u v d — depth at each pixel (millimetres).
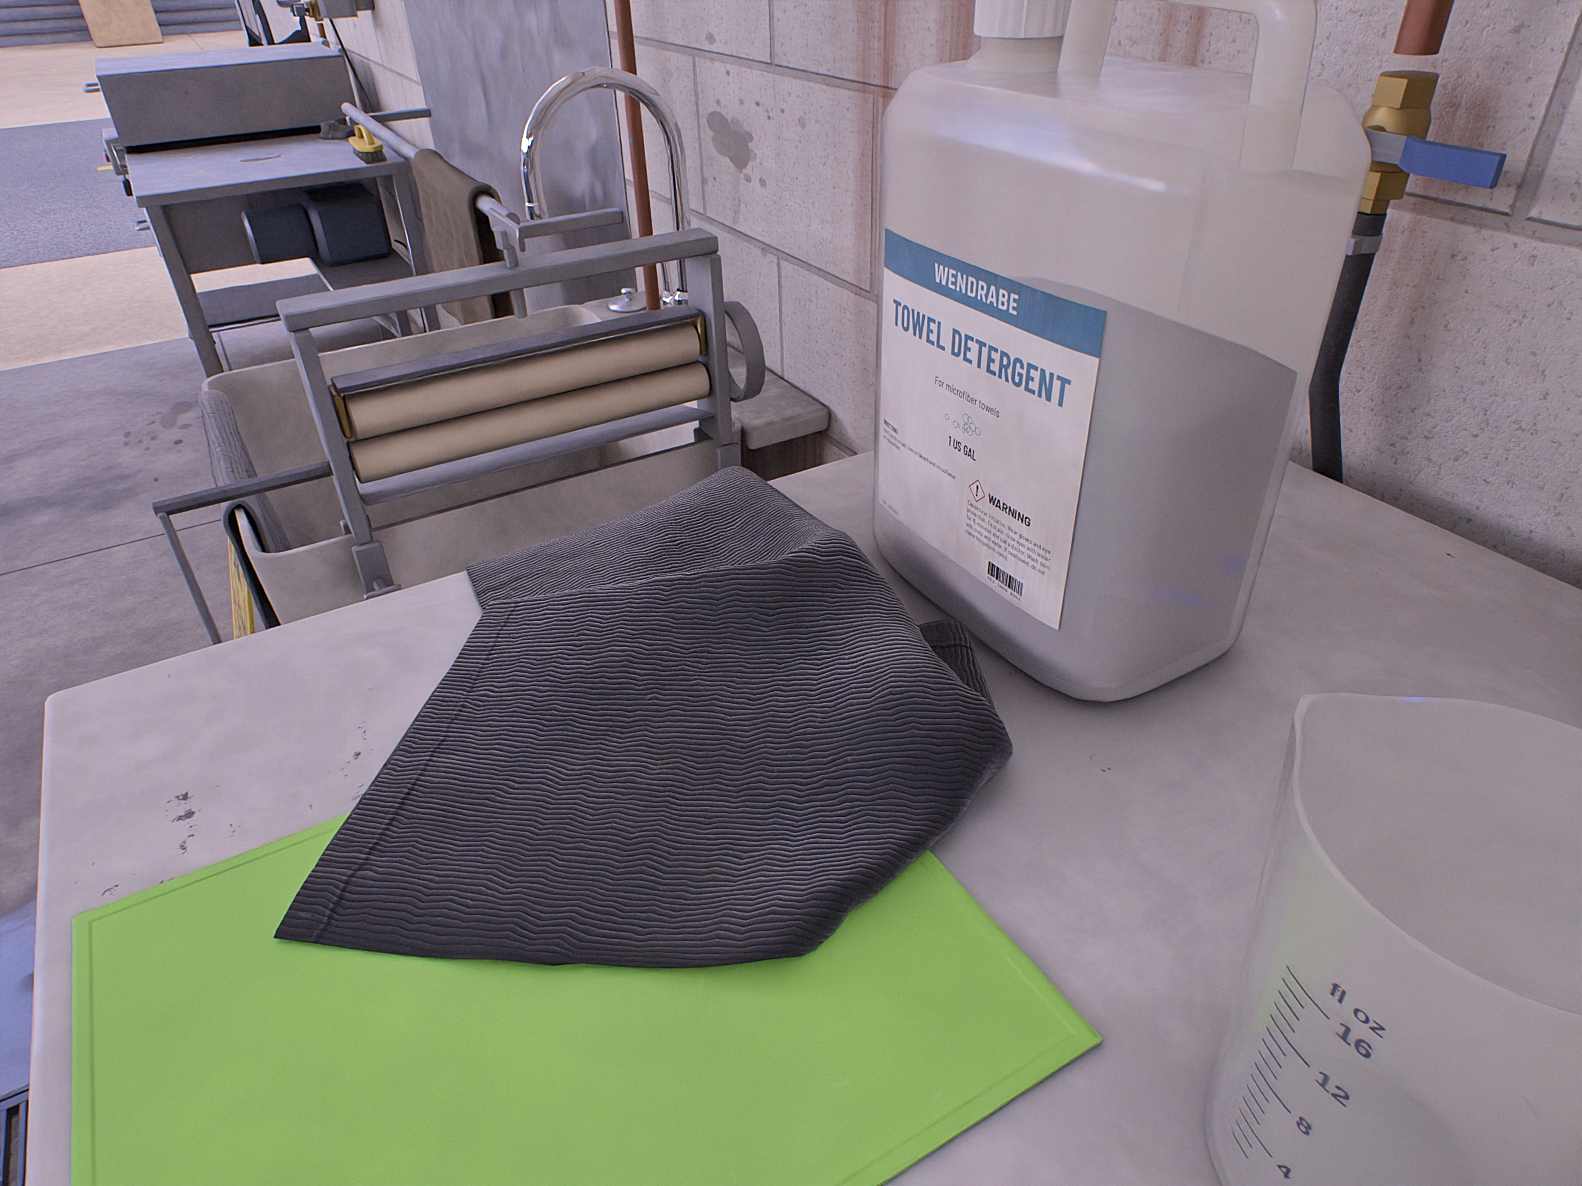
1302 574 524
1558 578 584
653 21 1349
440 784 406
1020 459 409
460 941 342
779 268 1258
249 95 2878
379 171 2627
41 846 393
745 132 1229
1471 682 450
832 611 453
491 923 346
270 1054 315
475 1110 299
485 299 1736
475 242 1669
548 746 423
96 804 409
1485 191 556
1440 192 576
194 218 2958
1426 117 534
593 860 372
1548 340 552
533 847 378
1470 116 552
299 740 438
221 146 2877
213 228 2994
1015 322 387
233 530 1118
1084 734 429
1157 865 370
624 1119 295
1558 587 509
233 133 2901
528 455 1075
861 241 1087
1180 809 392
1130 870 369
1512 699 440
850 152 1055
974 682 436
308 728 444
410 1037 318
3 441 3272
